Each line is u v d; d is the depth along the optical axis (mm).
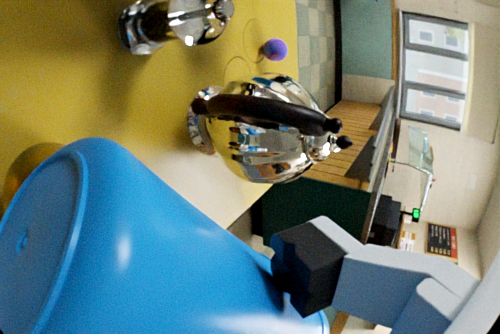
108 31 180
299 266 52
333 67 3279
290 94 234
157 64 232
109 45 185
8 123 125
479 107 2311
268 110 158
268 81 234
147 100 232
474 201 2710
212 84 304
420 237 3016
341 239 55
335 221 1610
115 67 195
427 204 3218
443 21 2266
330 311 2284
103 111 195
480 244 2465
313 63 2624
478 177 2591
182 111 273
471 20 1970
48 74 146
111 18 178
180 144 280
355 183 1511
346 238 56
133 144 229
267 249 2485
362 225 1506
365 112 2837
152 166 253
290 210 1785
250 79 238
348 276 51
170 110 259
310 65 2562
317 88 2842
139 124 230
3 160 125
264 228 1994
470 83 2295
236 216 405
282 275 61
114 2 175
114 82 198
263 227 1996
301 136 213
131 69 210
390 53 2839
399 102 2964
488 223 2385
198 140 295
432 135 2884
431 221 3246
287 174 259
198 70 280
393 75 2920
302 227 62
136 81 217
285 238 58
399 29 2642
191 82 275
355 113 2807
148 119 238
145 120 235
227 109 169
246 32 338
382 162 1688
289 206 1777
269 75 248
